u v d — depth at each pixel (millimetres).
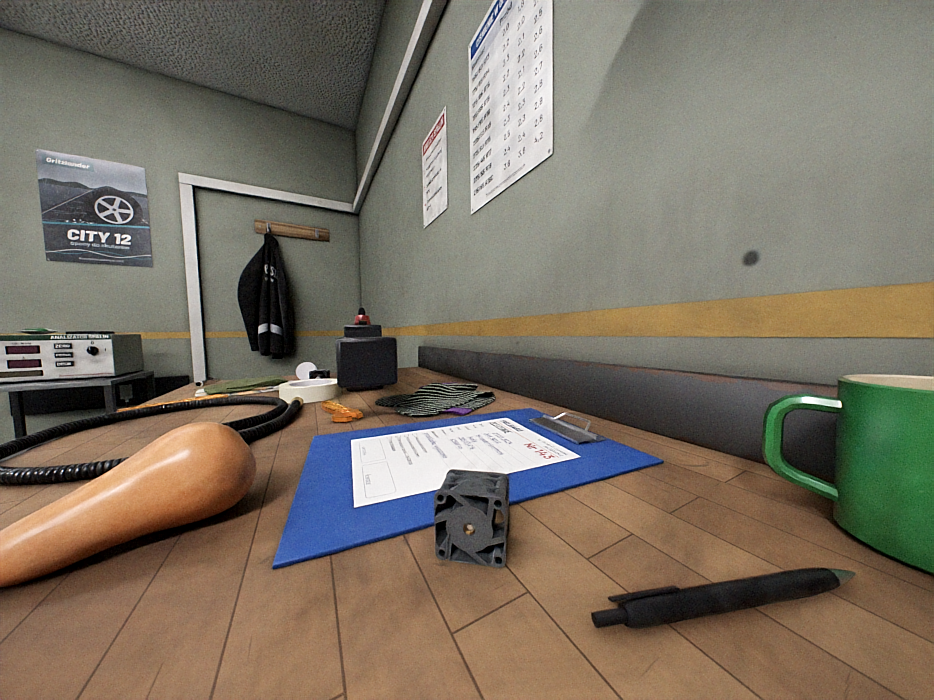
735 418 295
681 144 347
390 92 1405
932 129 208
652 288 383
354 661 116
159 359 1846
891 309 226
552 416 437
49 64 1579
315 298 2245
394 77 1338
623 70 404
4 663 116
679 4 342
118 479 174
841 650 117
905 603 136
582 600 141
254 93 1942
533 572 158
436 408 478
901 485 155
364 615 135
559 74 502
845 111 241
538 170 557
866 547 171
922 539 150
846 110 241
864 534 170
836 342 251
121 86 1710
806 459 253
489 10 667
